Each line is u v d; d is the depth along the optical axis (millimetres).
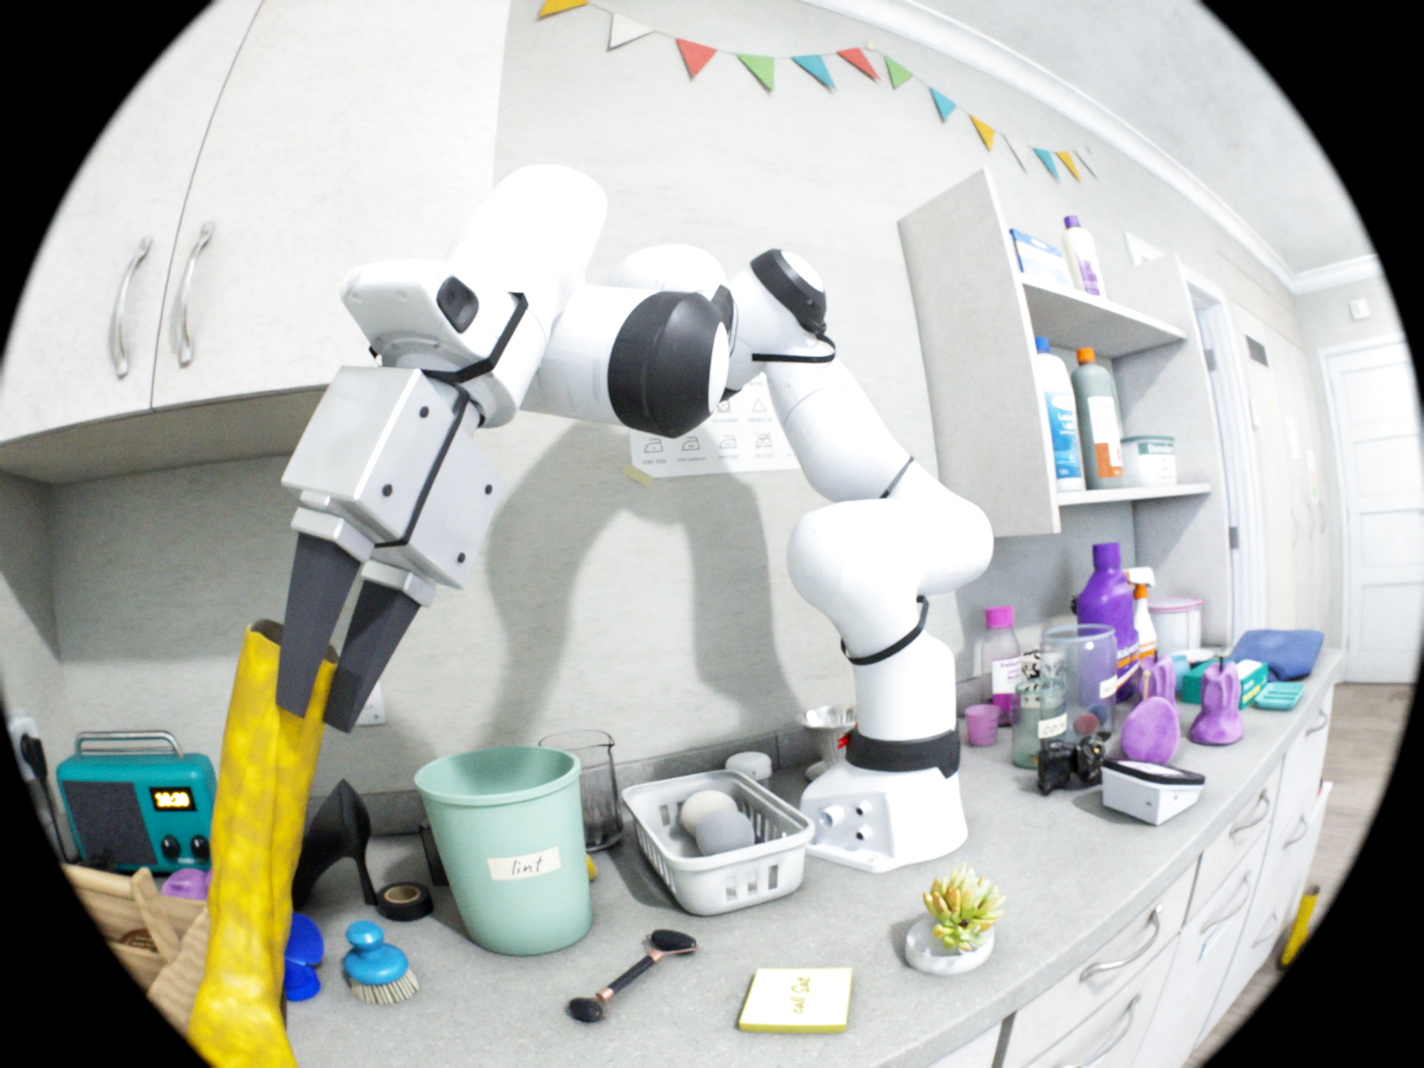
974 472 1092
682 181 1015
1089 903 456
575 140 945
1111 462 1052
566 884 528
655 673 959
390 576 327
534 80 918
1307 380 2559
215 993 179
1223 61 1046
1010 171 1368
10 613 448
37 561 541
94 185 379
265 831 246
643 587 959
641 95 993
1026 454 976
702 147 1033
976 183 970
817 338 831
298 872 531
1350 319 2232
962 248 1037
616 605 942
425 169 551
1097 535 1382
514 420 898
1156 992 536
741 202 1055
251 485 747
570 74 943
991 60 1379
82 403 400
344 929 508
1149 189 1739
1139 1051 545
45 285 362
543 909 509
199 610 705
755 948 508
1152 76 1277
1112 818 607
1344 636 2497
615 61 977
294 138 491
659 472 975
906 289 1183
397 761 808
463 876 501
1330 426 2557
